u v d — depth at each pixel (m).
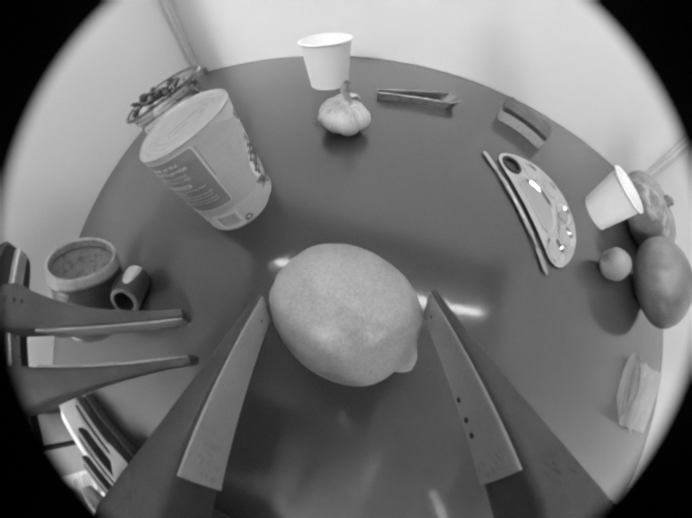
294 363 0.145
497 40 0.177
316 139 0.214
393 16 0.202
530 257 0.166
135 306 0.130
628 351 0.117
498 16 0.135
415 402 0.134
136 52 0.151
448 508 0.095
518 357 0.139
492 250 0.169
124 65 0.146
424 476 0.111
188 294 0.163
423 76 0.270
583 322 0.141
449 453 0.117
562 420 0.110
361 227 0.178
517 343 0.143
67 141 0.113
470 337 0.072
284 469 0.116
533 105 0.254
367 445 0.124
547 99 0.224
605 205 0.150
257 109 0.243
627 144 0.160
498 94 0.266
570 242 0.169
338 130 0.196
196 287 0.165
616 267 0.124
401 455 0.120
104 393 0.121
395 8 0.186
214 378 0.056
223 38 0.253
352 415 0.132
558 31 0.096
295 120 0.228
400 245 0.172
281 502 0.103
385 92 0.233
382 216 0.181
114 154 0.232
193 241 0.179
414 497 0.104
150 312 0.064
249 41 0.271
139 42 0.140
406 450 0.121
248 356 0.080
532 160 0.209
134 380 0.133
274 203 0.188
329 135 0.215
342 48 0.189
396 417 0.131
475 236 0.174
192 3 0.145
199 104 0.101
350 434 0.127
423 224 0.178
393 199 0.186
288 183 0.195
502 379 0.052
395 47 0.262
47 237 0.122
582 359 0.128
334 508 0.102
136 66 0.173
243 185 0.148
